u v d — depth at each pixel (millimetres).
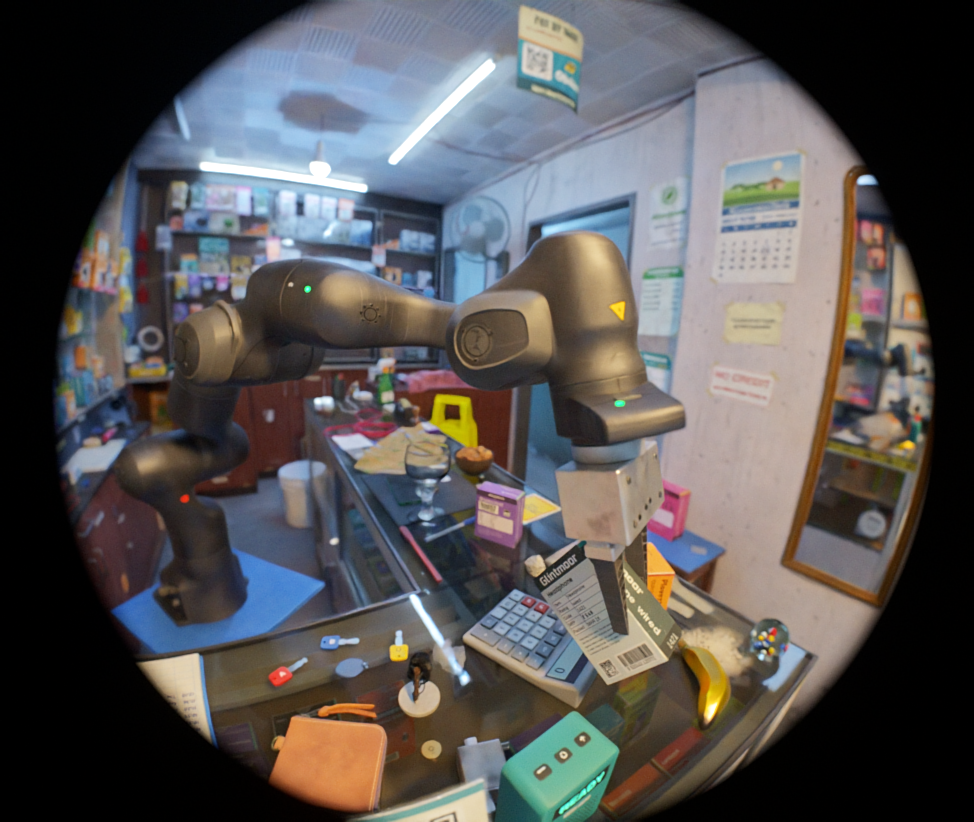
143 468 562
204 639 638
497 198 2700
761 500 1268
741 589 1331
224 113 1684
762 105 1114
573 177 2056
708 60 1211
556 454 3864
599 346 307
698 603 597
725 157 1266
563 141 2071
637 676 459
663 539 1446
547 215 2265
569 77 1082
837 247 1008
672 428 266
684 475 1527
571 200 2086
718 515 1408
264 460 3034
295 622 1632
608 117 1767
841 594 1034
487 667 471
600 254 303
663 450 1605
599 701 424
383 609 563
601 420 267
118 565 1231
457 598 600
